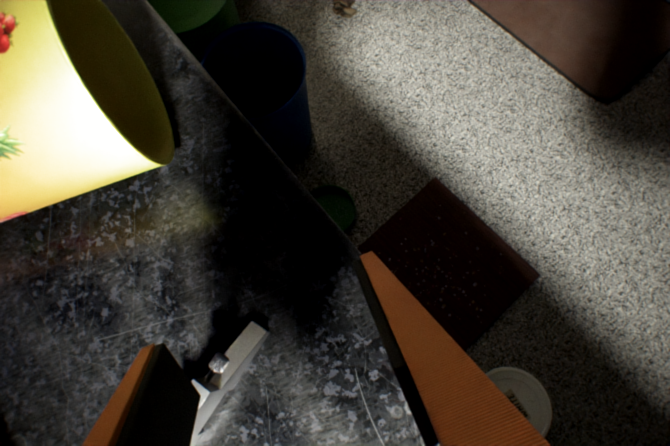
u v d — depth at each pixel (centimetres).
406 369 5.5
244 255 19.2
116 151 15.8
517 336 102.2
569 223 108.4
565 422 96.5
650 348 99.1
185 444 7.8
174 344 18.4
